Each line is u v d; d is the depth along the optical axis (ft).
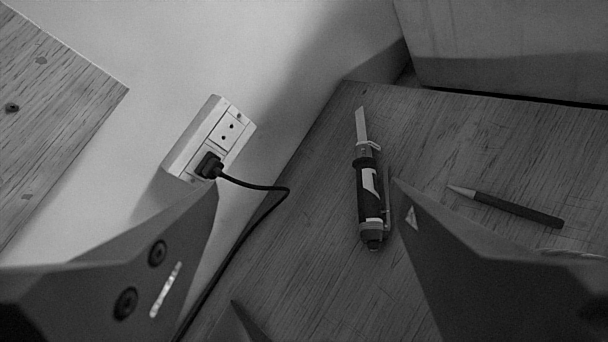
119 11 0.954
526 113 1.091
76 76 0.857
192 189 1.339
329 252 1.257
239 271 1.481
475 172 1.088
